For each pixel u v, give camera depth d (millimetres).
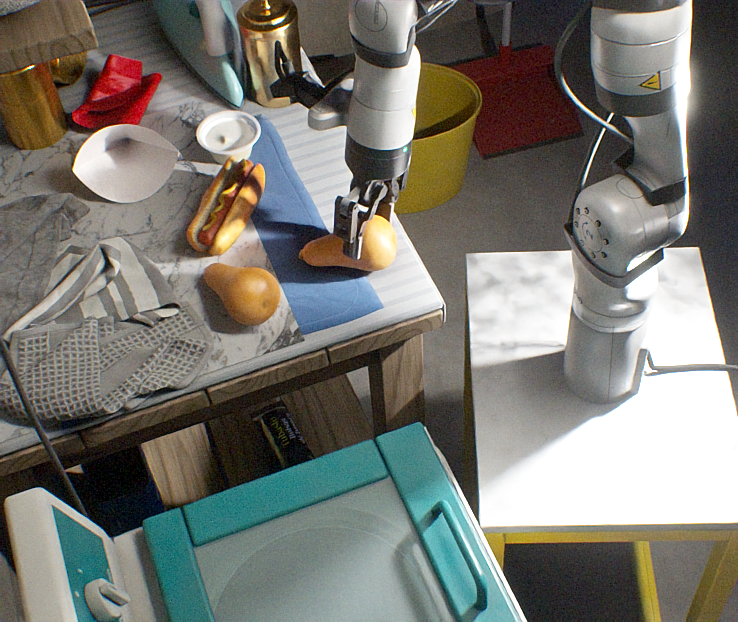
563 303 1486
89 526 1187
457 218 2638
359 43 1149
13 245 1413
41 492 1123
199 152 1542
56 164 1542
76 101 1628
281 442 1864
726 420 1357
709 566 1399
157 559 1208
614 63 1036
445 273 2531
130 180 1509
